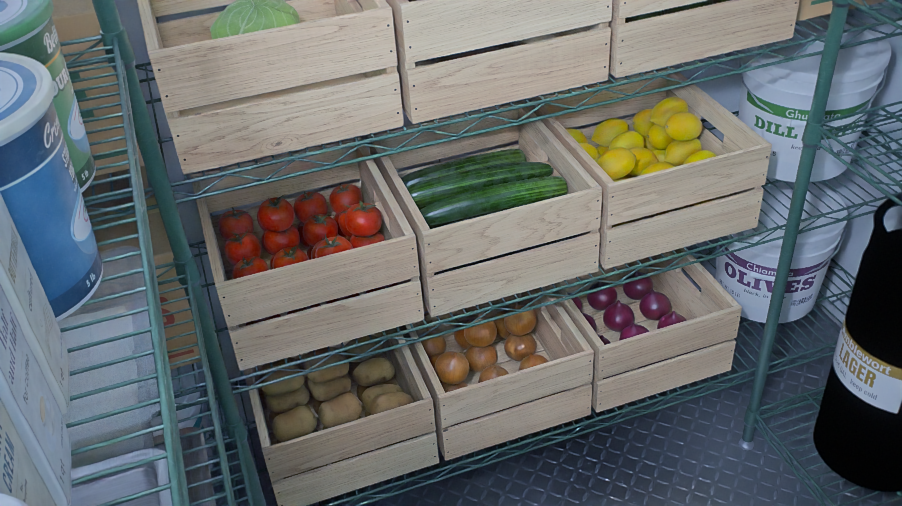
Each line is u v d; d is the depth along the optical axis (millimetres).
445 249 1554
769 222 2042
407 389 1938
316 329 1558
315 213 1747
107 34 1088
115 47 1067
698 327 1913
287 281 1479
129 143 887
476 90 1394
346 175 1816
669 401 2242
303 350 1575
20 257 577
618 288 2271
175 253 1296
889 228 2138
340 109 1333
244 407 2034
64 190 650
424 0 1284
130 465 567
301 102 1305
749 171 1698
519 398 1847
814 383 2264
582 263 1687
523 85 1418
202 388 1527
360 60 1299
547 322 2033
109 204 1551
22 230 624
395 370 2041
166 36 1538
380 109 1356
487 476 2091
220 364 1438
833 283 2257
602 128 1910
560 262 1666
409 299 1592
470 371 2071
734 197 1726
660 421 2193
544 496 2038
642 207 1657
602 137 1910
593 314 2204
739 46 1520
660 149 1900
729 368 2034
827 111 1785
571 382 1874
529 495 2043
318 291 1512
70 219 660
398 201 1655
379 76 1327
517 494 2047
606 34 1416
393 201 1600
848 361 1752
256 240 1667
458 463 1875
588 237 1654
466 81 1379
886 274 1596
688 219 1716
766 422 2173
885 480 1833
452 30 1322
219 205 1757
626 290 2215
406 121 1891
